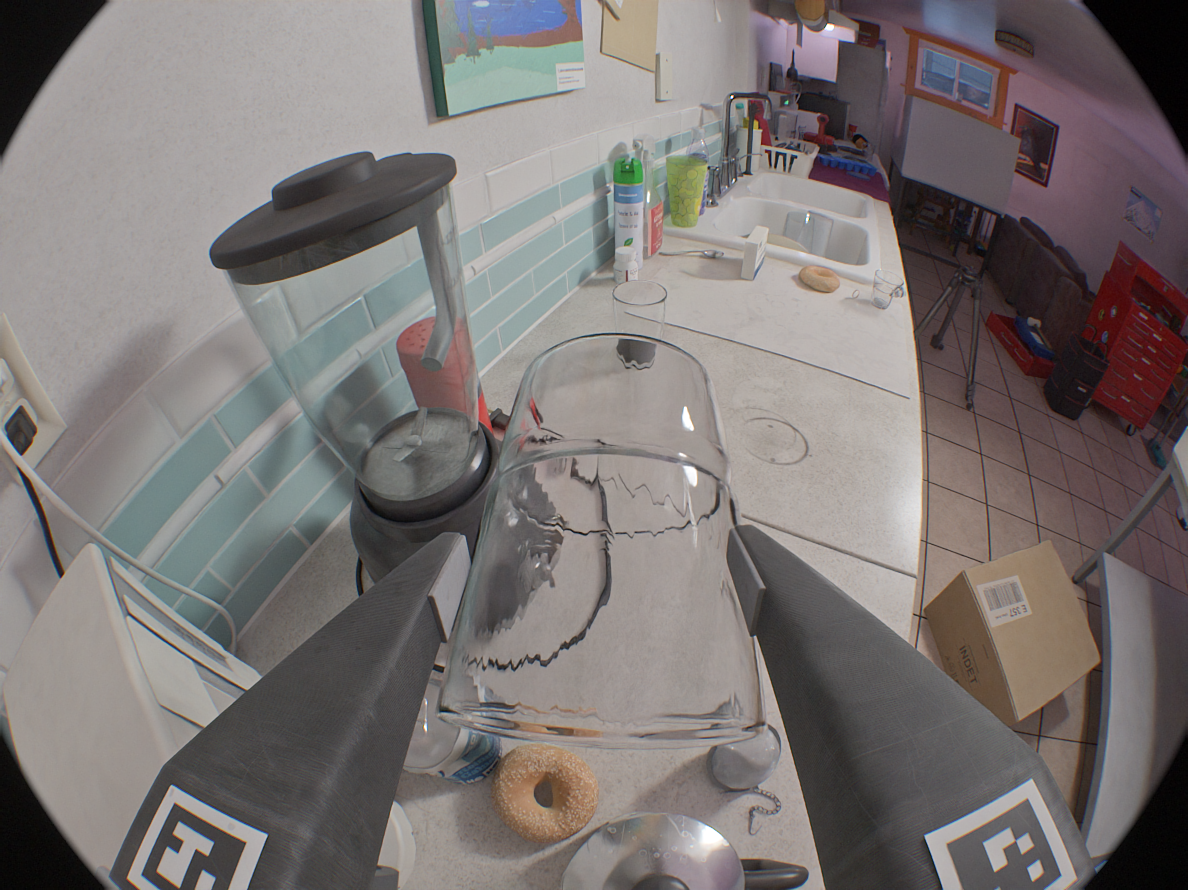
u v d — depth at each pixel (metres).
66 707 0.097
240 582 0.391
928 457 1.704
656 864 0.158
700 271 0.892
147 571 0.240
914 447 0.548
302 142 0.312
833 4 1.194
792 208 1.190
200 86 0.194
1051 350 2.010
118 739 0.099
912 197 3.809
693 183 0.933
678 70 0.921
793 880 0.163
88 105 0.109
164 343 0.268
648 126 0.875
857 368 0.664
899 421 0.584
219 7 0.158
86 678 0.114
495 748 0.312
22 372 0.140
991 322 2.425
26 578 0.151
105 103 0.123
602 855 0.166
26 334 0.139
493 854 0.271
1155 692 0.540
